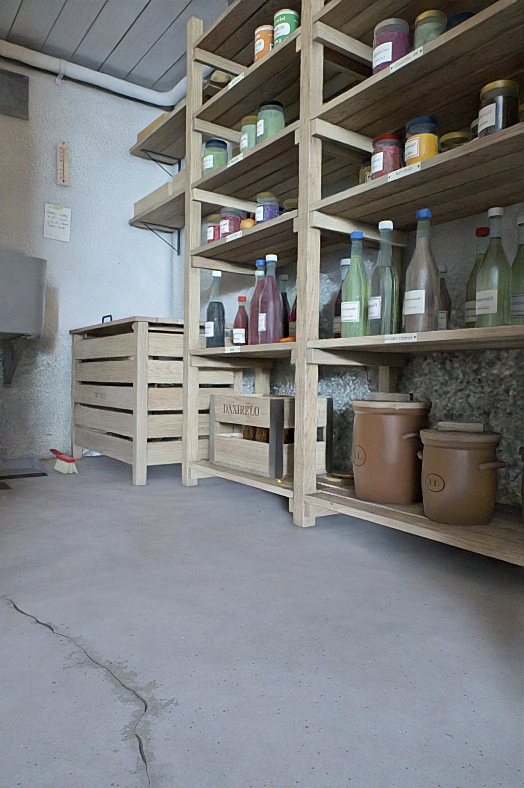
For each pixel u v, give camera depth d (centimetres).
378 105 138.4
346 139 151.4
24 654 79.1
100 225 279.1
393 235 163.0
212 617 92.4
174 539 136.7
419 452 132.6
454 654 81.1
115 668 75.7
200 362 203.3
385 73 125.3
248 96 184.4
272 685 72.2
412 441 137.1
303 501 149.2
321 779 55.3
